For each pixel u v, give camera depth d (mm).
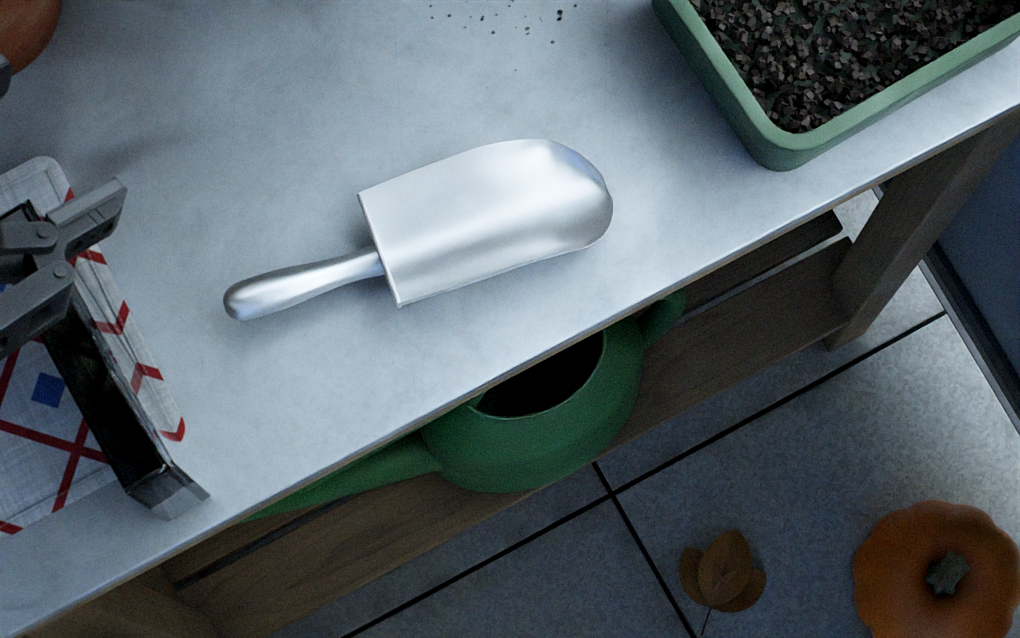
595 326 1016
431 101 1032
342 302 1000
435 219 1011
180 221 1001
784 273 1773
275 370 988
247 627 1643
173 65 1022
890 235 1532
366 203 995
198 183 1007
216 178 1009
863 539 1861
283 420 982
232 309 958
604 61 1048
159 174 1006
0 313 643
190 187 1006
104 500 961
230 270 998
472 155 1004
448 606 1803
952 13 1065
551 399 1718
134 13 1027
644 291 1019
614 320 1034
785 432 1878
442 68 1037
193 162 1010
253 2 1036
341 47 1034
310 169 1016
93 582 951
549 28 1050
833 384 1895
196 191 1006
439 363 998
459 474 1625
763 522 1855
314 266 972
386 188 995
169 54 1023
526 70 1042
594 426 1571
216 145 1014
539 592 1815
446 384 996
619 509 1848
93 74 1016
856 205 1943
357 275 979
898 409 1896
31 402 967
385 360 995
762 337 1756
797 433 1879
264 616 1647
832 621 1838
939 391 1905
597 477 1848
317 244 1006
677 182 1036
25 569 948
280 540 1665
